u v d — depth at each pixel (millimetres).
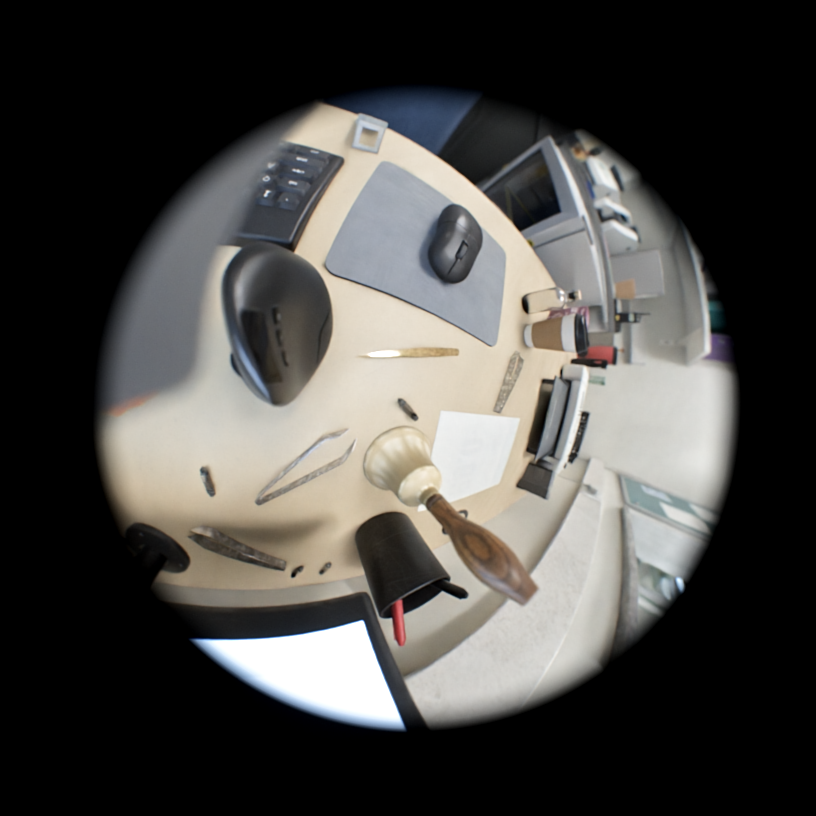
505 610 117
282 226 62
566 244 229
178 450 61
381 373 146
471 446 231
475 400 216
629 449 563
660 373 404
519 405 286
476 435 231
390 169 83
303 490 129
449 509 98
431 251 118
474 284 171
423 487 120
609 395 704
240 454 95
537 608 108
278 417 109
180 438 63
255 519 105
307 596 130
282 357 66
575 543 207
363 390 141
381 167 78
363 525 166
